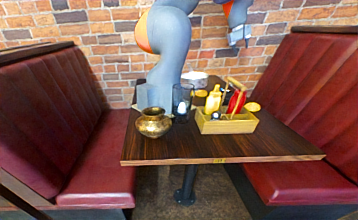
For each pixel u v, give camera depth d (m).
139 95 0.788
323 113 0.894
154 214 1.145
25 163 0.619
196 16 1.113
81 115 1.109
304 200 0.783
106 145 1.123
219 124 0.625
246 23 1.140
